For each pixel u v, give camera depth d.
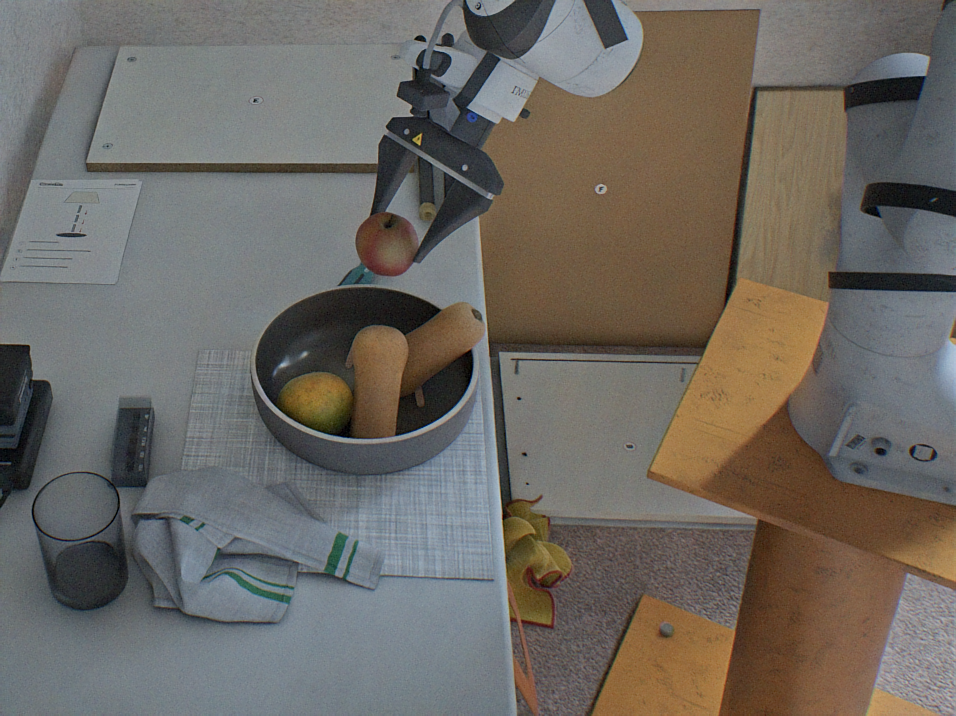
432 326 1.513
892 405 1.403
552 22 1.256
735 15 2.303
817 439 1.469
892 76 1.343
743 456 1.476
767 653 1.655
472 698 1.266
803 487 1.438
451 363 1.577
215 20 2.427
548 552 2.203
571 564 2.225
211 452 1.525
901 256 1.351
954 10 1.229
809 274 2.488
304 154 1.929
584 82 1.314
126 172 1.957
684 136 2.411
